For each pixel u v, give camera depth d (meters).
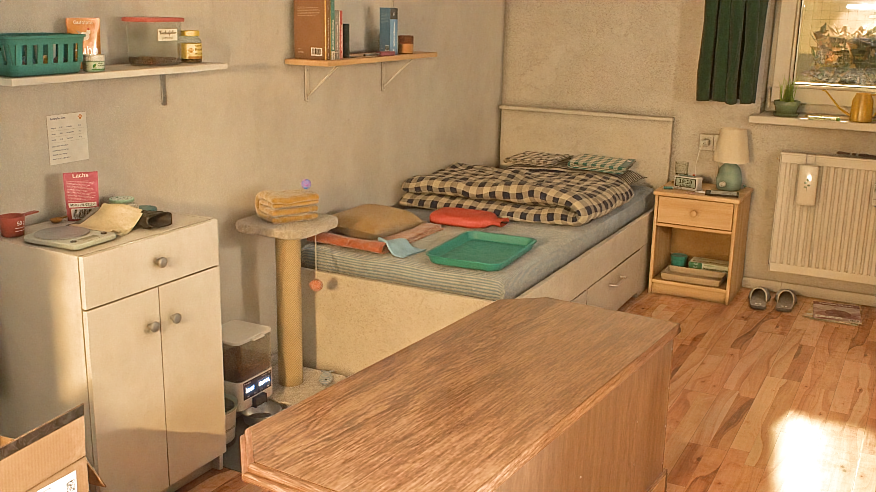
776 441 3.215
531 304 2.805
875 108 4.636
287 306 3.439
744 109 4.789
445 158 4.870
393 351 3.546
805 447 3.175
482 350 2.428
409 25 4.370
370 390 2.167
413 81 4.471
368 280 3.534
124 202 2.829
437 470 1.805
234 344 3.147
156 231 2.591
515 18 5.257
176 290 2.639
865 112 4.442
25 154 2.612
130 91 2.920
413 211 4.335
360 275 3.598
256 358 3.273
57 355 2.446
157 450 2.656
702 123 4.900
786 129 4.715
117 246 2.436
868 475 2.994
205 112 3.231
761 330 4.311
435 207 4.301
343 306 3.611
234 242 3.458
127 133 2.932
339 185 4.026
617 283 4.411
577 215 4.006
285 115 3.629
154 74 2.728
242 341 3.162
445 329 2.578
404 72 4.386
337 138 3.965
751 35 4.473
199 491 2.818
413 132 4.535
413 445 1.904
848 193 4.521
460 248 3.670
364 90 4.102
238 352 3.322
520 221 4.175
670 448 3.149
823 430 3.306
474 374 2.272
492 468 1.817
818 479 2.962
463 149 5.042
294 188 3.742
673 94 4.939
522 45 5.271
